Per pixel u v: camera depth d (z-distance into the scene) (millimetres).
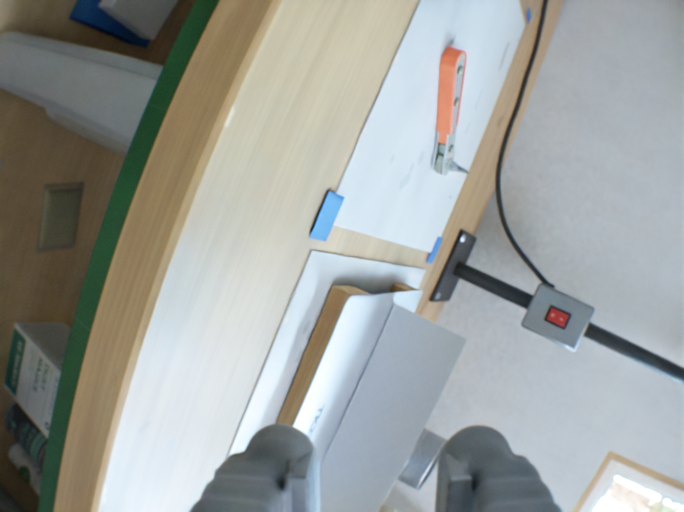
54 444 313
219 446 356
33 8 660
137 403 257
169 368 271
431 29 366
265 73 241
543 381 731
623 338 623
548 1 644
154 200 243
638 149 692
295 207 316
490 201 781
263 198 284
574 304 617
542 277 644
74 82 498
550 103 750
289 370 400
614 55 709
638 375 673
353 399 497
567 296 622
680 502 727
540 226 749
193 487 346
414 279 585
